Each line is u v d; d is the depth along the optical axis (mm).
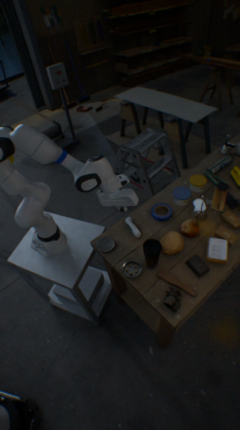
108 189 1037
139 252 1134
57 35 3820
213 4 5552
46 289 1945
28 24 3430
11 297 1927
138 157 1809
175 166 2120
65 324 1712
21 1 3191
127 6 4030
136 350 1510
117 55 4750
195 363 1382
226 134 3188
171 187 1411
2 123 4721
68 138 3554
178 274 1020
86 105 4584
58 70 2683
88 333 1642
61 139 3568
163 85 4879
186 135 3064
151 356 1465
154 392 1302
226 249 1009
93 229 1354
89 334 1636
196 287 963
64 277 1164
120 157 1976
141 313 1489
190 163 2819
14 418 1053
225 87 4486
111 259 1131
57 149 927
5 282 2040
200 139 3162
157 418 1203
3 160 830
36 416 1234
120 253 1147
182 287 960
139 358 1468
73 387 1385
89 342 1594
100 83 4987
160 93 2930
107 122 3891
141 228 1233
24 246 1338
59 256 1257
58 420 1259
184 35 5608
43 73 4092
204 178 1338
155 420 1198
